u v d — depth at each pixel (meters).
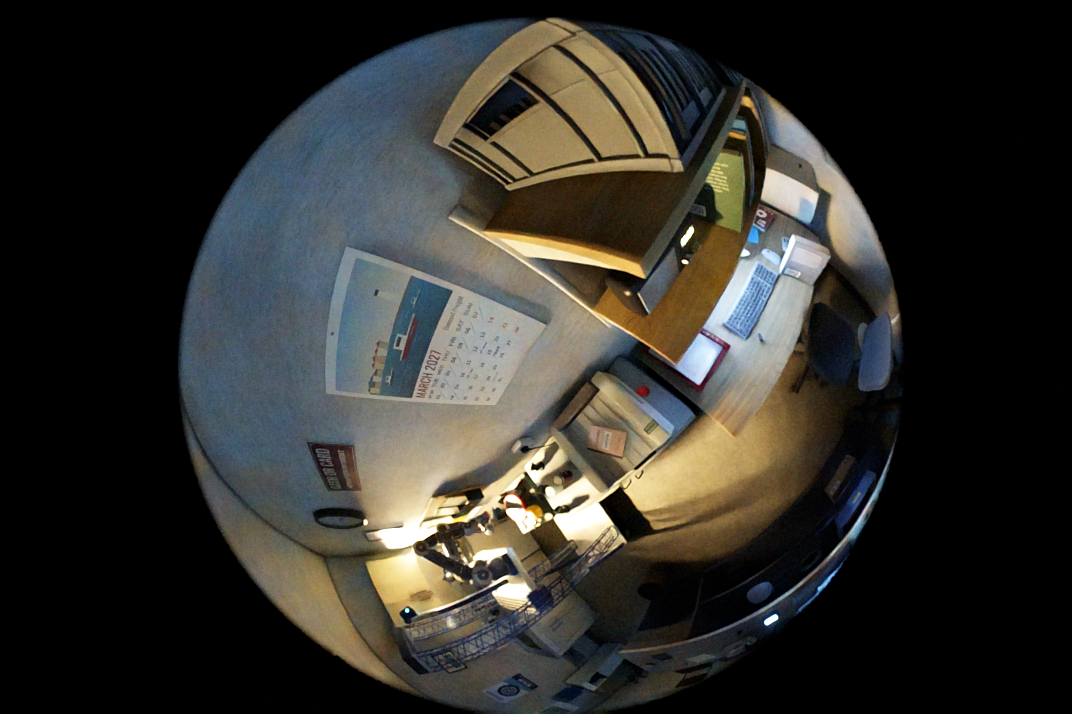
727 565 0.563
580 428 0.764
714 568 0.627
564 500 0.939
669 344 0.396
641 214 0.097
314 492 0.316
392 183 0.147
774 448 0.726
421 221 0.213
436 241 0.248
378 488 0.513
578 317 0.562
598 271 0.485
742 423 0.557
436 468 0.642
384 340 0.291
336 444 0.318
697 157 0.062
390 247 0.211
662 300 0.415
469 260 0.300
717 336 0.641
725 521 0.815
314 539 0.391
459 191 0.211
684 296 0.378
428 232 0.231
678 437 1.284
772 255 0.435
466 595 1.140
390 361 0.321
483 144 0.126
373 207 0.155
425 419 0.467
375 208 0.158
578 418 0.778
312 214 0.095
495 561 0.739
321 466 0.306
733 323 0.618
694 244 0.306
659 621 0.489
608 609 1.051
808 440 0.508
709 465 1.064
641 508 1.323
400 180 0.151
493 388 0.545
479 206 0.245
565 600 1.211
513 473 1.166
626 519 1.375
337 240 0.149
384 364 0.315
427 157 0.146
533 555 1.701
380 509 0.603
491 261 0.324
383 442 0.420
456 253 0.279
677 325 0.387
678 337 0.383
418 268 0.259
